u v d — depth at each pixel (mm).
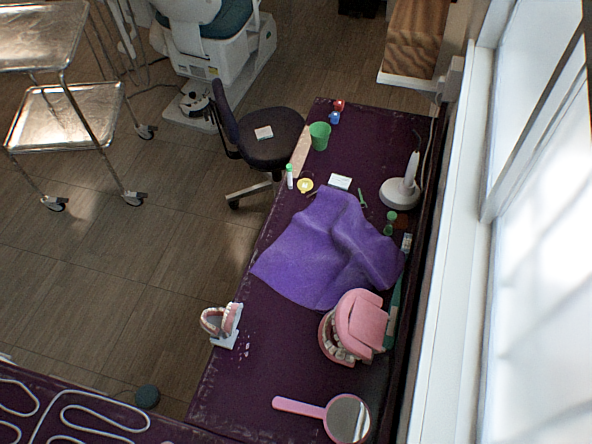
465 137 1018
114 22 2418
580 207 515
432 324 780
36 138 2191
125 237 2396
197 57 2564
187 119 2826
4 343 2095
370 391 1059
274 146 2070
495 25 1139
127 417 1046
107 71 3172
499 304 740
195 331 2095
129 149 2749
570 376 447
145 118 2895
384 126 1534
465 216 900
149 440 1017
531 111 725
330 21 3409
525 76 822
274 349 1122
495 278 786
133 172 2646
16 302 2209
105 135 2186
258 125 2148
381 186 1362
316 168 1441
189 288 2218
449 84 1333
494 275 790
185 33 2395
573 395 432
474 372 735
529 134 688
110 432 1029
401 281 1202
